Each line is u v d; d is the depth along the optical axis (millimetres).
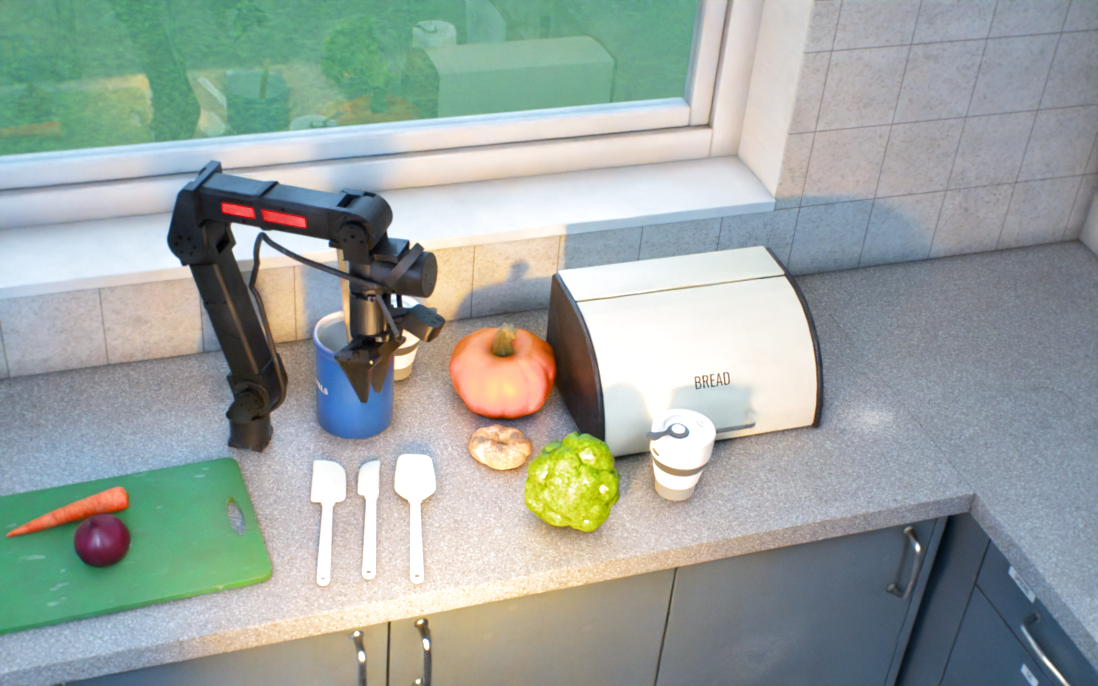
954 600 2499
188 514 2133
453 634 2189
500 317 2597
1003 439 2436
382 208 1995
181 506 2145
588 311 2318
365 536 2128
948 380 2554
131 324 2375
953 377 2562
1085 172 2858
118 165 2402
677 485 2228
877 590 2463
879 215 2753
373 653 2158
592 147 2657
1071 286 2823
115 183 2412
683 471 2199
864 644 2543
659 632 2343
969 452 2402
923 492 2315
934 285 2788
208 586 2025
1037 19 2599
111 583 2016
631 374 2286
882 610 2501
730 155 2766
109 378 2380
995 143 2739
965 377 2564
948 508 2326
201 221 2040
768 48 2601
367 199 1992
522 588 2118
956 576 2483
